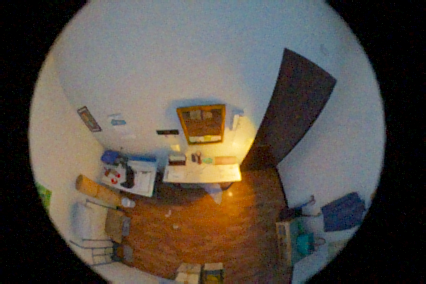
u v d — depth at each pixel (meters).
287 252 0.518
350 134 0.370
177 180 1.170
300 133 1.138
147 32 0.364
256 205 1.502
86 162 0.860
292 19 0.229
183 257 0.840
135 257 0.615
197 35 0.431
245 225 1.260
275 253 0.701
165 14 0.294
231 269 0.637
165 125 0.980
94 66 0.399
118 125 0.927
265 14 0.272
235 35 0.426
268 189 1.691
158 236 1.085
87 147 0.923
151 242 0.966
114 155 1.236
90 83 0.492
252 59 0.539
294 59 0.476
